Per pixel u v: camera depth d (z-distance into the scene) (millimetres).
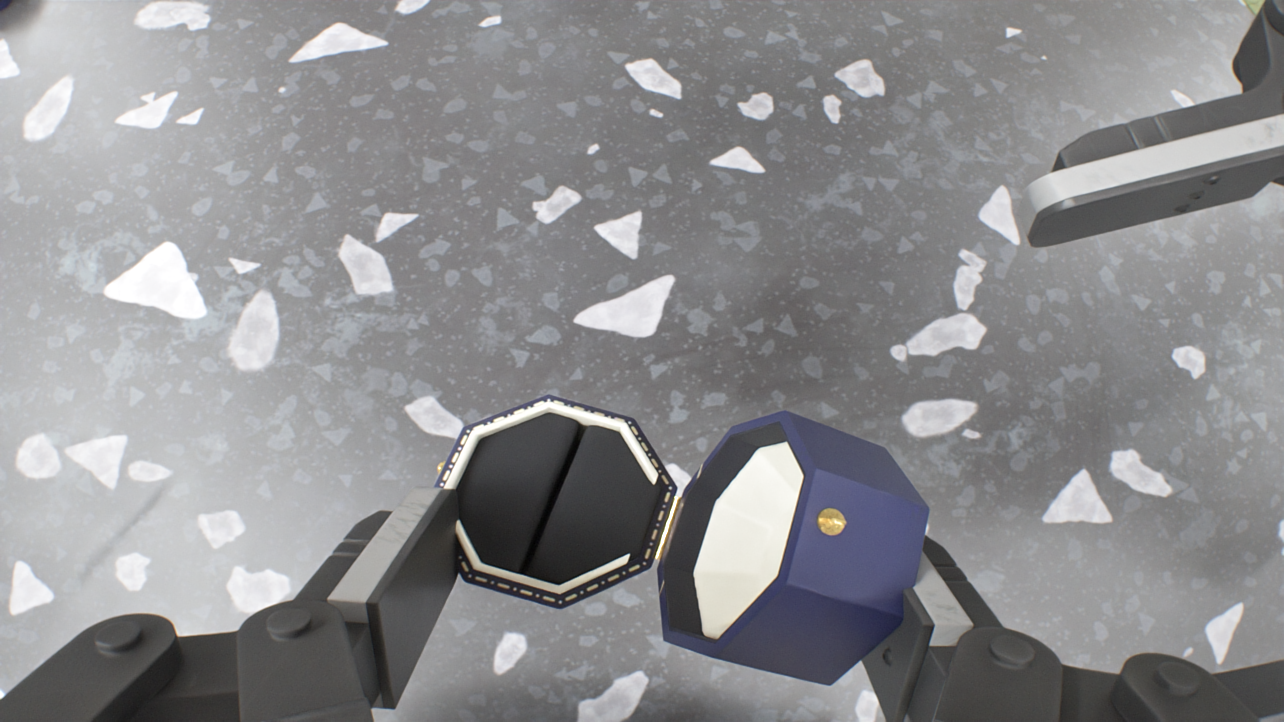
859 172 294
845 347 278
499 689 245
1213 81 318
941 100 304
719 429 269
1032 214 101
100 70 288
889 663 93
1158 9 325
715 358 274
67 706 60
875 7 313
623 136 292
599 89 296
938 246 289
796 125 297
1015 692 70
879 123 300
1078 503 270
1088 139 96
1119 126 94
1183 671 69
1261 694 80
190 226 275
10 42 289
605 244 282
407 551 96
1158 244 296
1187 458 276
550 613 252
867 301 282
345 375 266
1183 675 69
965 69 308
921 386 276
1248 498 274
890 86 304
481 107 292
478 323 272
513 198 284
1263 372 286
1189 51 321
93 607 242
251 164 281
